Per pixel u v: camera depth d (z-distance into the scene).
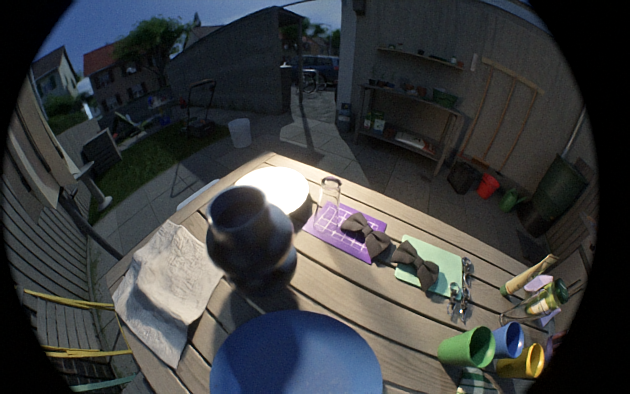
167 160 2.215
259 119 3.239
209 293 0.285
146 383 0.210
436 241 0.360
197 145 2.505
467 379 0.103
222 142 2.501
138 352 0.160
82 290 0.564
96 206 1.409
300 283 0.313
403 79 1.742
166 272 0.300
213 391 0.139
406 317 0.242
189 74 4.354
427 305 0.250
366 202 0.472
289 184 0.510
